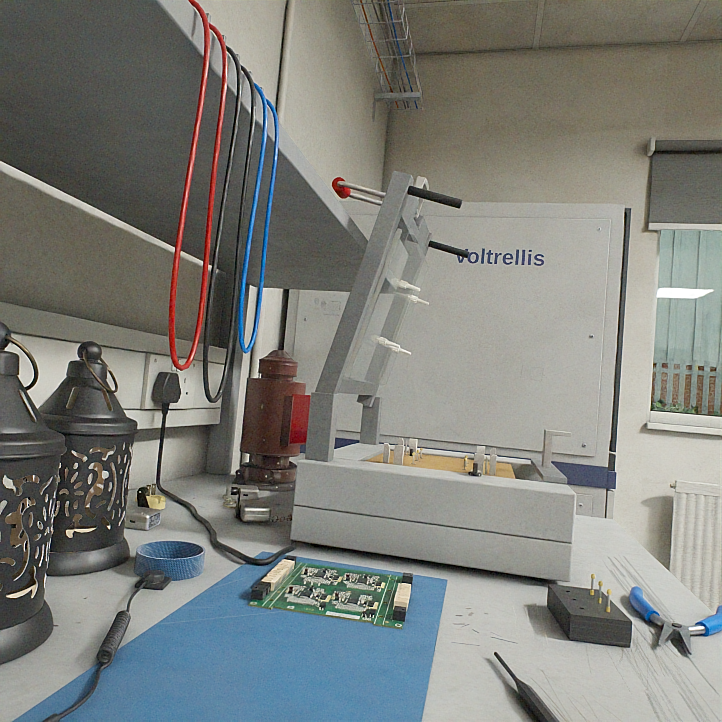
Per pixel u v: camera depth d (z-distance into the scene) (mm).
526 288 1431
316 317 1546
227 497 933
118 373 836
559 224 1424
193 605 486
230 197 657
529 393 1411
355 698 362
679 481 2280
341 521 683
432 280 1484
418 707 358
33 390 684
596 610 504
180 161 561
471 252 1467
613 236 1398
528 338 1421
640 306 2445
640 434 2408
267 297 1481
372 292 751
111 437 565
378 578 596
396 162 2728
